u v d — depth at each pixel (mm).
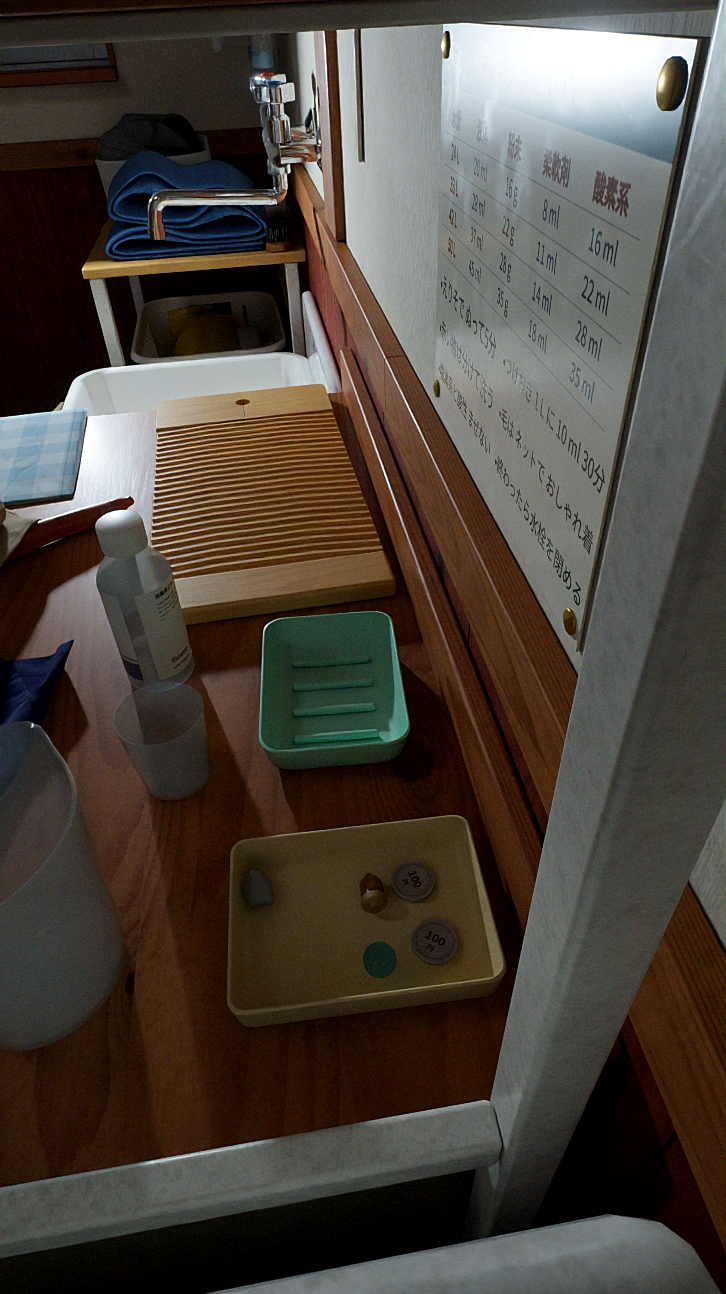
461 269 390
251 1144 252
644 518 98
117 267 1317
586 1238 106
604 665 117
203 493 683
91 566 624
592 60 223
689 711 108
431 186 439
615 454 241
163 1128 309
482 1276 102
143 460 767
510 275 317
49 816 431
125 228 1313
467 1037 331
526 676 313
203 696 501
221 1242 399
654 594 98
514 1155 245
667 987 215
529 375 310
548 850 158
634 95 202
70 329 1890
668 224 198
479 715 410
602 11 132
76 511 654
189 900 387
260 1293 104
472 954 358
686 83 179
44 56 1619
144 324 1686
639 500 99
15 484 730
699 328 80
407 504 583
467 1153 248
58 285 1822
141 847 413
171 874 399
